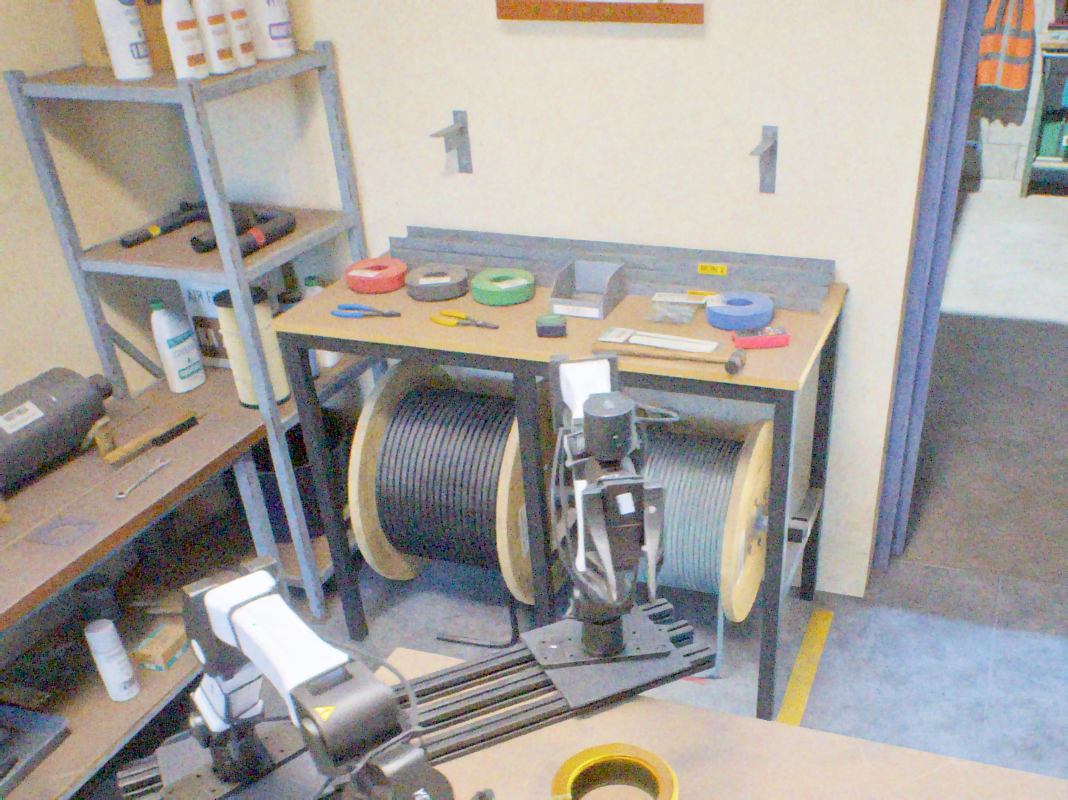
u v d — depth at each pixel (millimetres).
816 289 2486
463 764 1462
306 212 2879
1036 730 2640
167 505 2360
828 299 2488
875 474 2877
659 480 1095
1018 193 6613
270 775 1399
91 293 2643
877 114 2370
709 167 2550
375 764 867
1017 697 2743
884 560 3208
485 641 2945
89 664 2599
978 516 3477
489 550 2742
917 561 3267
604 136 2586
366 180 2851
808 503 2814
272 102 2807
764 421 2598
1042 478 3675
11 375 2533
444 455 2683
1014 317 4910
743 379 2150
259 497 2711
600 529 1089
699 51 2410
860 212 2501
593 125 2579
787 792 1408
